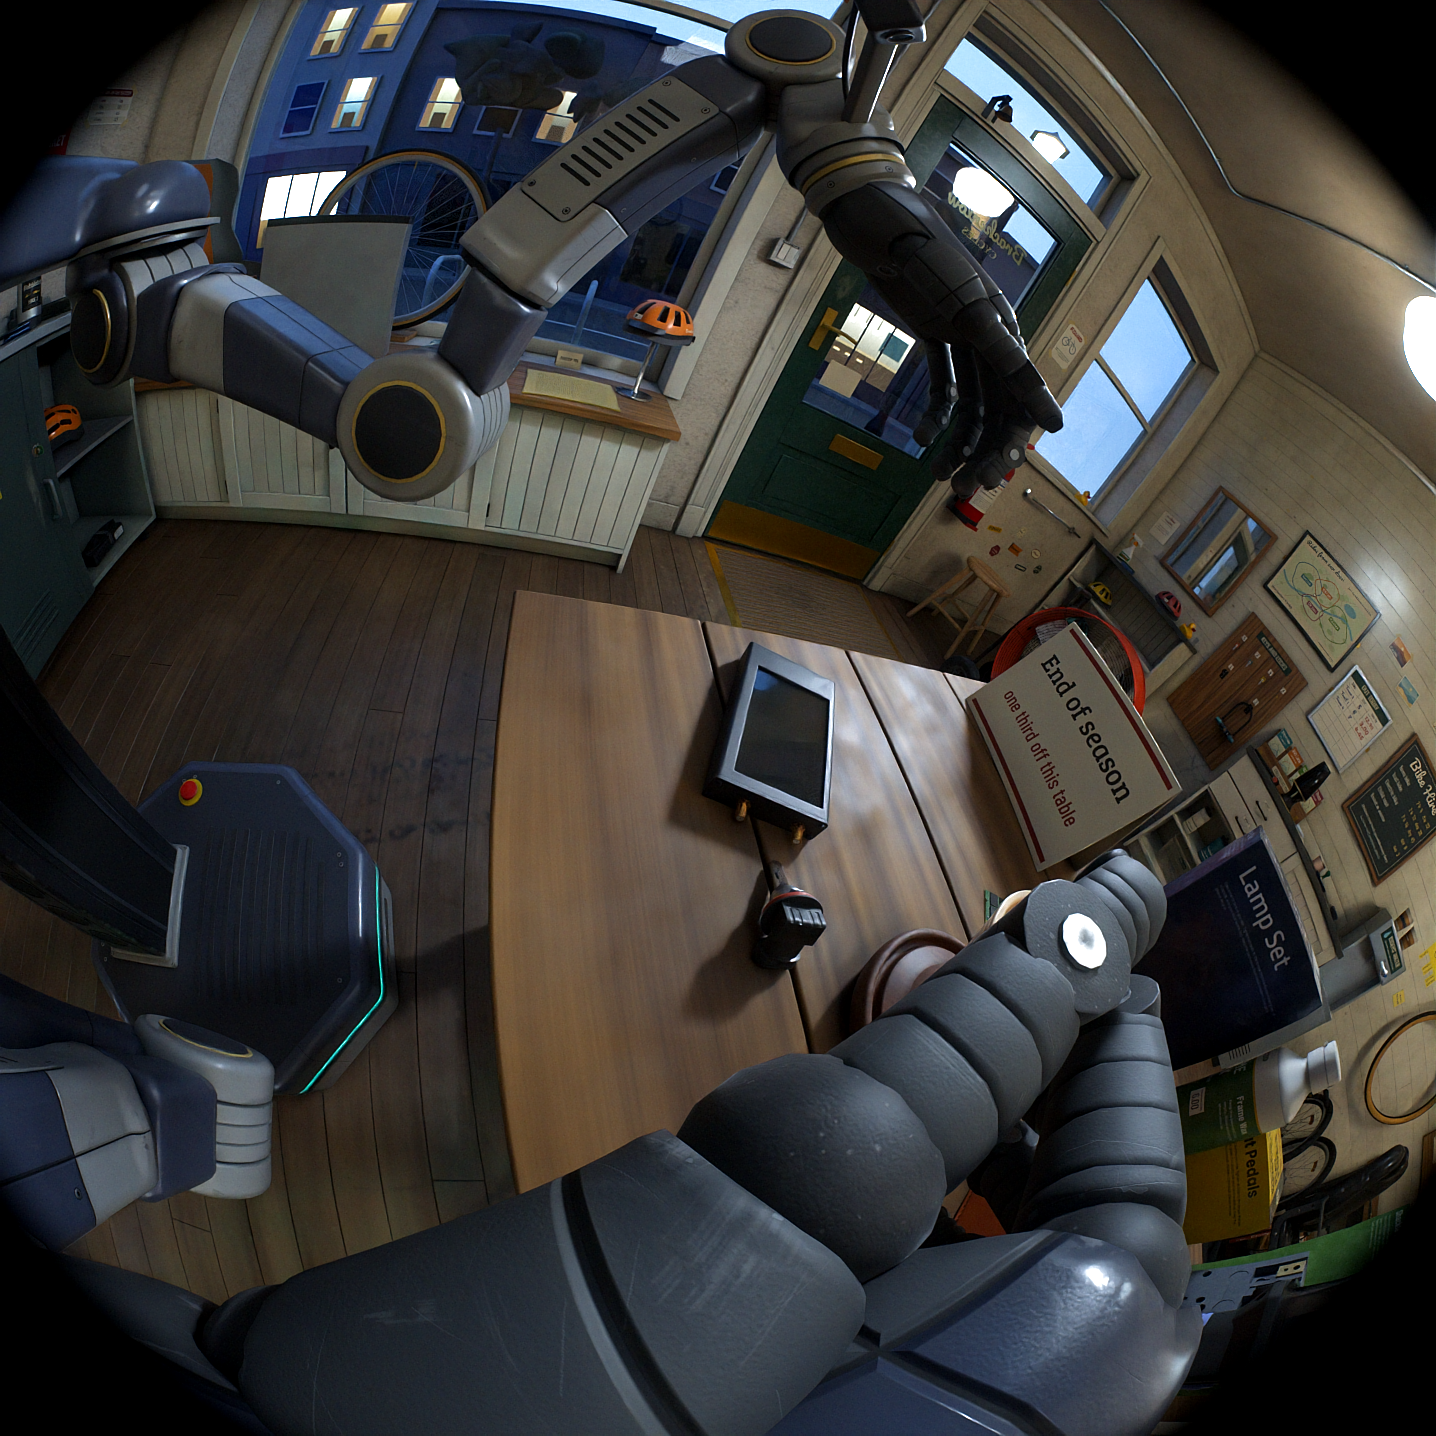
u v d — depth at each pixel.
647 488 1.387
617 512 1.435
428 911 0.749
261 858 0.470
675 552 1.857
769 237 1.072
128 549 0.771
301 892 0.477
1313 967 0.125
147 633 0.710
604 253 0.188
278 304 0.154
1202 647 1.879
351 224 0.603
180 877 0.378
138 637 0.688
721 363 1.429
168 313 0.097
